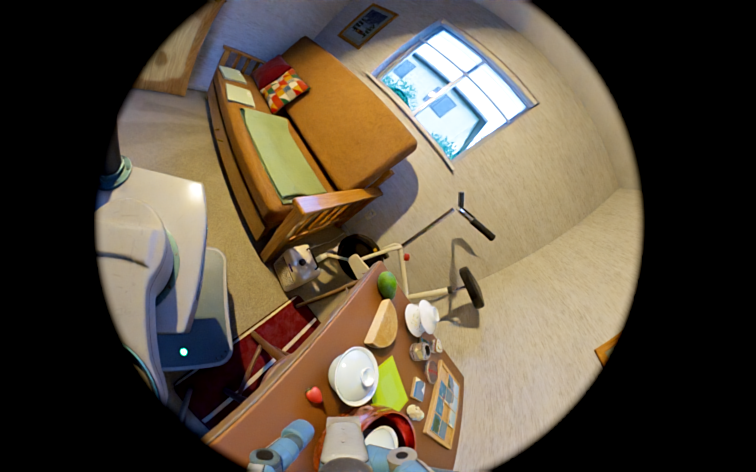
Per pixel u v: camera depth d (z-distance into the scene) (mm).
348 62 1146
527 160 809
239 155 688
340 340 275
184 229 187
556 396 175
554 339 367
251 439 75
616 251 303
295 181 802
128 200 83
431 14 715
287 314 787
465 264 1180
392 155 933
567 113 550
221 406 285
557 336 364
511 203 932
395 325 374
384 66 1086
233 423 79
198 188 234
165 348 197
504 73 714
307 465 81
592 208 602
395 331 362
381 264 531
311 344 234
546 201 801
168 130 587
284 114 1130
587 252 495
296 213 607
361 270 1069
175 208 184
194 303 164
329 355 241
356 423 57
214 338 341
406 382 311
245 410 102
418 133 1102
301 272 751
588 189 599
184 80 613
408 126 1117
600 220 503
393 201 1323
